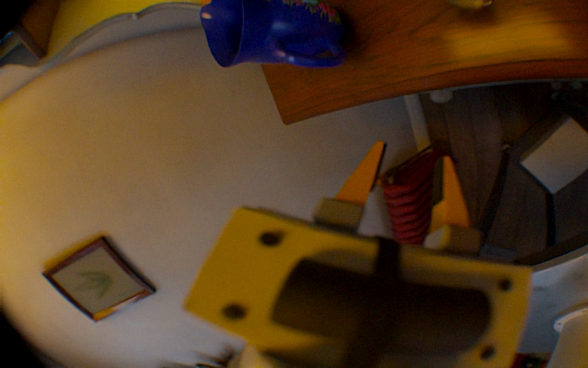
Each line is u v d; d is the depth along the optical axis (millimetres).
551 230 431
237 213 64
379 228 939
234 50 164
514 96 687
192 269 427
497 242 1119
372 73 185
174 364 288
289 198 621
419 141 1100
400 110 979
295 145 619
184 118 402
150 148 357
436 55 132
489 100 796
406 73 161
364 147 820
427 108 1077
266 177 567
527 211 884
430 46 130
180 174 413
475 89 817
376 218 914
